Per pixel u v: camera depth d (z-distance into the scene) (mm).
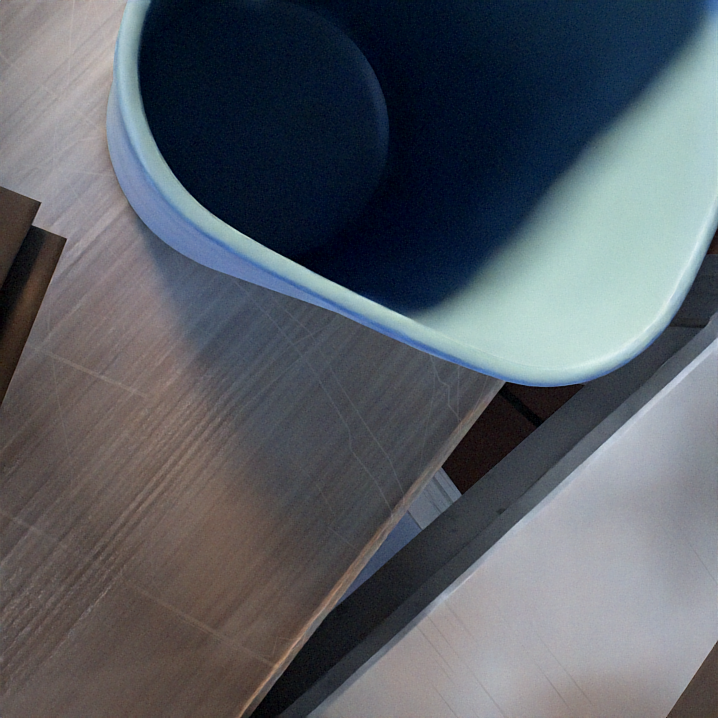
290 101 216
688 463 396
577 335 140
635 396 401
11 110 198
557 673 371
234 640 209
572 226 161
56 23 202
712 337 408
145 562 203
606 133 165
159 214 151
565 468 384
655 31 163
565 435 411
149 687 202
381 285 184
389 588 384
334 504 218
